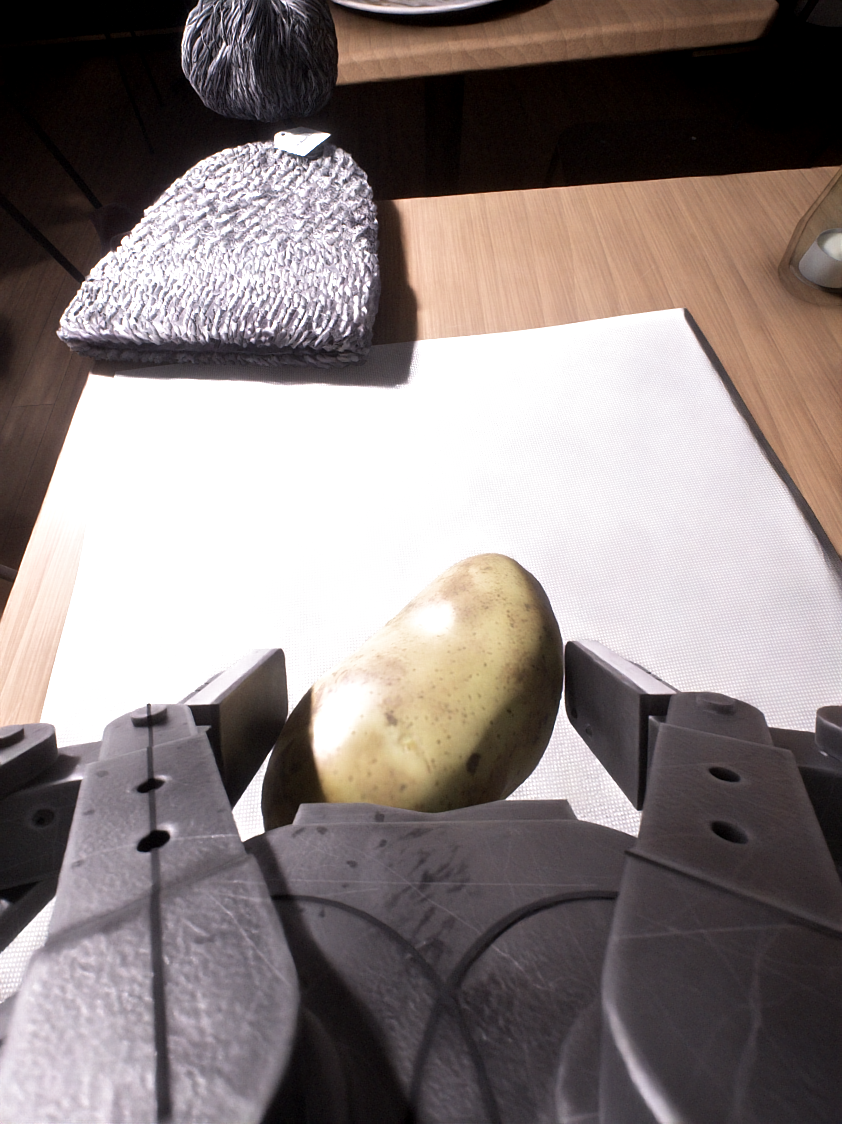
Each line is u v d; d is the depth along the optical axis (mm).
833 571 210
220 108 348
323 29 315
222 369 285
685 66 1952
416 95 2008
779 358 268
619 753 82
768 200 334
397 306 304
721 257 309
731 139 924
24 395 1328
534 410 259
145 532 236
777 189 340
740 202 335
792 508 225
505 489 238
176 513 240
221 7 304
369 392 271
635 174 888
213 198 329
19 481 1193
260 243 303
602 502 232
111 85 2198
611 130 962
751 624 201
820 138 1711
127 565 228
